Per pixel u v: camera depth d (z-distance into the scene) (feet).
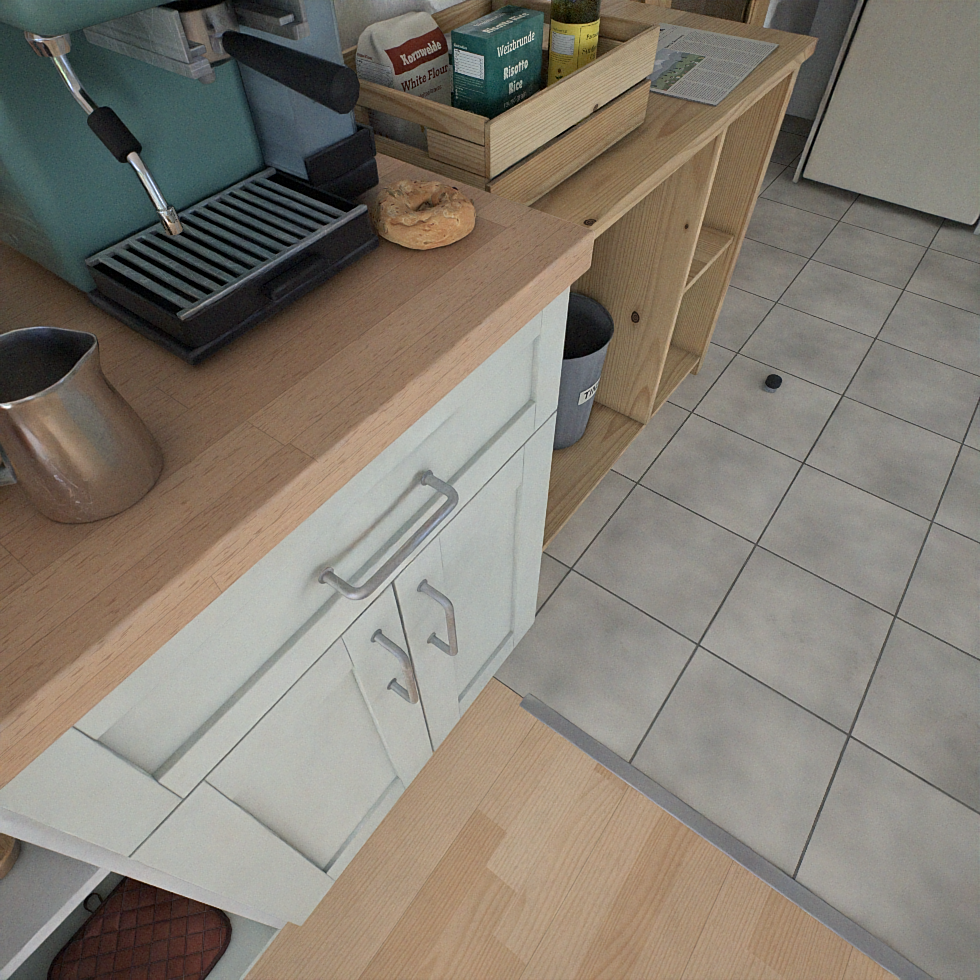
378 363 1.563
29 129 1.381
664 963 3.202
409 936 3.279
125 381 1.529
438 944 3.257
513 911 3.342
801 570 4.606
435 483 1.905
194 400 1.487
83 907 3.040
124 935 2.943
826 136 7.517
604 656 4.212
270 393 1.500
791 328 6.321
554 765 3.791
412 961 3.215
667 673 4.136
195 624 1.390
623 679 4.114
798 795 3.678
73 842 1.502
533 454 2.591
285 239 1.623
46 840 1.424
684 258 4.058
